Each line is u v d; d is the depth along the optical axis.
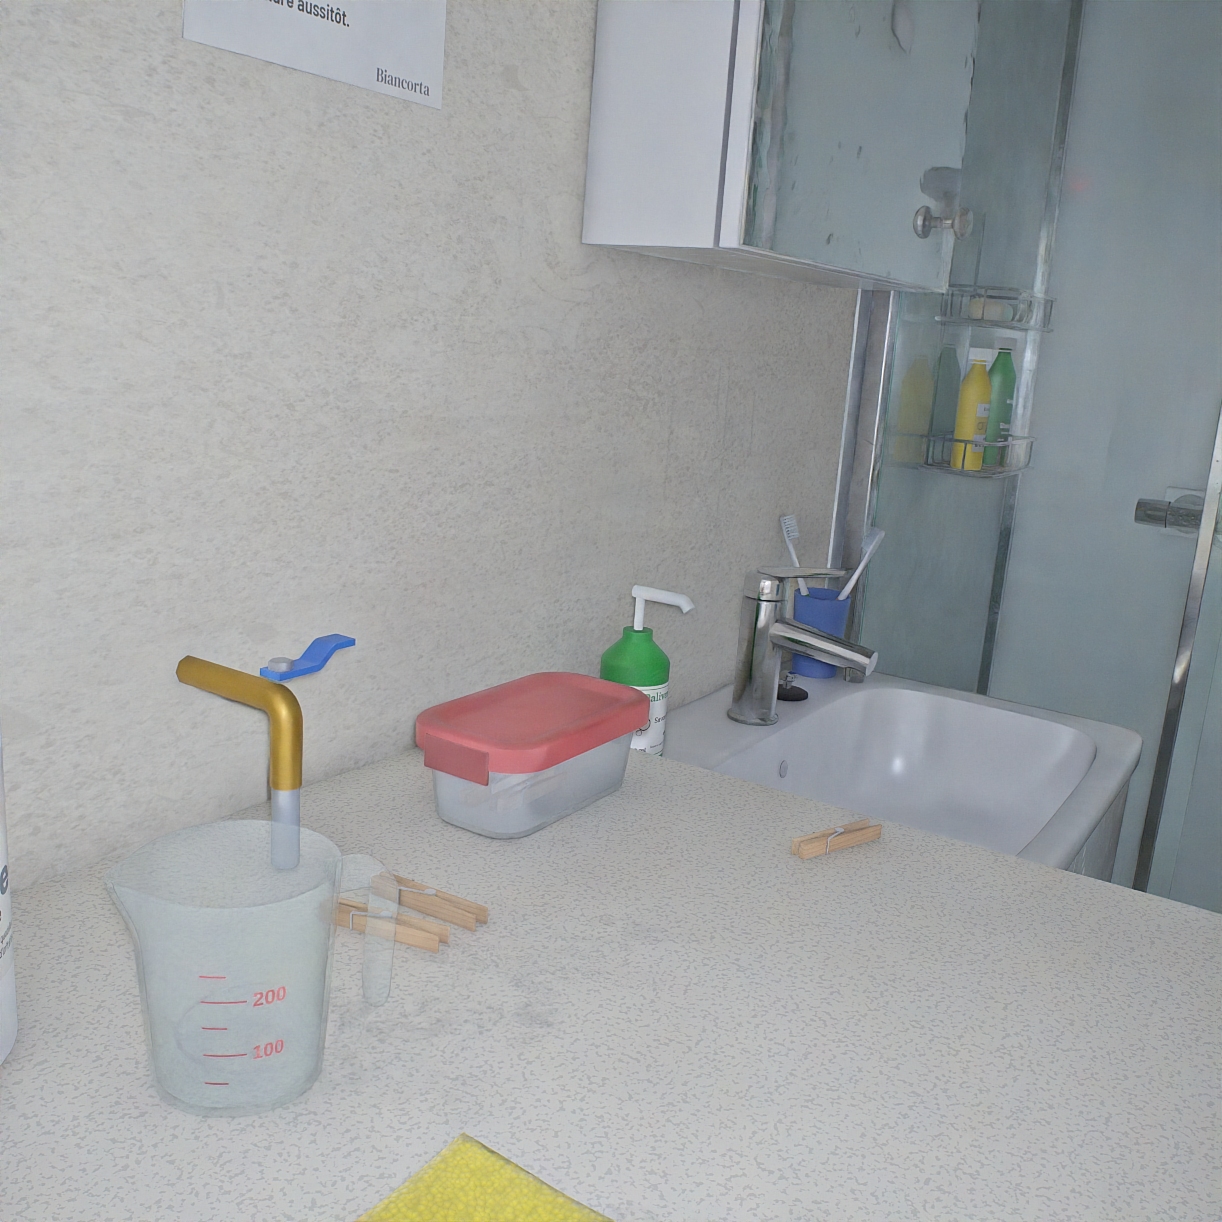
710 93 0.888
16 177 0.573
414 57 0.777
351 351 0.782
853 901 0.707
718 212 0.903
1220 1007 0.614
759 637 1.193
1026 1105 0.522
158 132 0.633
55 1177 0.433
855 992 0.606
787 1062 0.543
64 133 0.589
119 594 0.668
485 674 0.970
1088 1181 0.474
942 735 1.376
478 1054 0.532
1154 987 0.630
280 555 0.763
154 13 0.617
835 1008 0.590
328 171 0.737
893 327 1.477
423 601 0.889
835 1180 0.466
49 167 0.586
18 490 0.605
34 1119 0.463
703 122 0.894
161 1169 0.443
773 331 1.291
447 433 0.877
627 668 1.021
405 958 0.607
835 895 0.713
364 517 0.821
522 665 1.011
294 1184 0.442
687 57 0.893
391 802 0.800
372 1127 0.477
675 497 1.178
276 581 0.764
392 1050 0.529
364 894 0.671
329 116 0.729
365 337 0.790
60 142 0.589
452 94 0.815
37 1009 0.536
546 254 0.936
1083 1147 0.495
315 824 0.757
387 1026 0.547
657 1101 0.508
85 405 0.628
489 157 0.859
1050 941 0.674
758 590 1.184
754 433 1.298
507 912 0.663
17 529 0.609
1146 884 1.405
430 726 0.750
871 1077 0.535
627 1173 0.462
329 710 0.827
